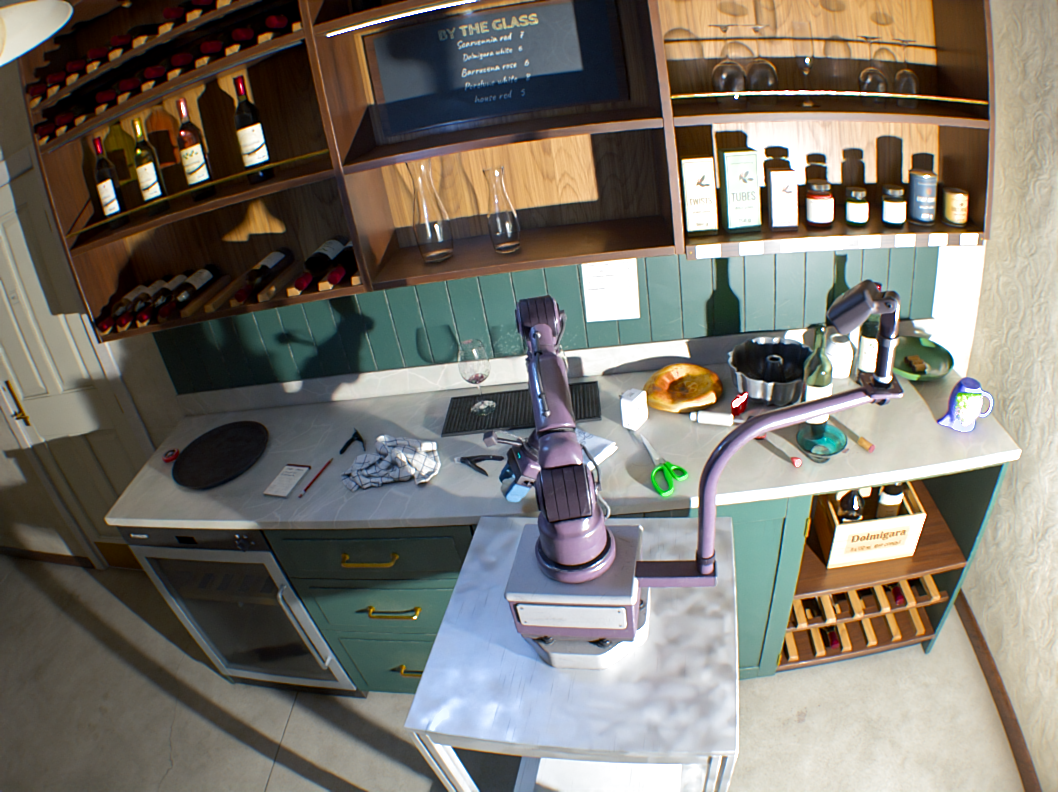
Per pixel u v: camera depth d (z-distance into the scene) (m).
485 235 1.680
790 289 1.700
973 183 1.280
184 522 1.541
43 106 1.234
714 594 1.092
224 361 1.958
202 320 1.568
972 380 1.331
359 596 1.621
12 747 1.650
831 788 1.420
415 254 1.634
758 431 0.800
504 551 1.283
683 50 1.386
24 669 2.068
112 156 1.578
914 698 1.594
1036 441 1.377
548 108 1.485
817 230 1.380
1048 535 1.297
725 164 1.335
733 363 1.699
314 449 1.763
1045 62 1.012
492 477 1.536
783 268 1.669
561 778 1.430
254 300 1.561
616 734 0.876
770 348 1.734
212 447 1.852
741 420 1.542
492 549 1.293
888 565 1.568
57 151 1.375
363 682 1.882
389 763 1.753
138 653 2.207
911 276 1.636
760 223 1.407
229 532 1.545
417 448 1.628
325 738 1.849
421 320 1.833
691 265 1.690
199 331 1.898
